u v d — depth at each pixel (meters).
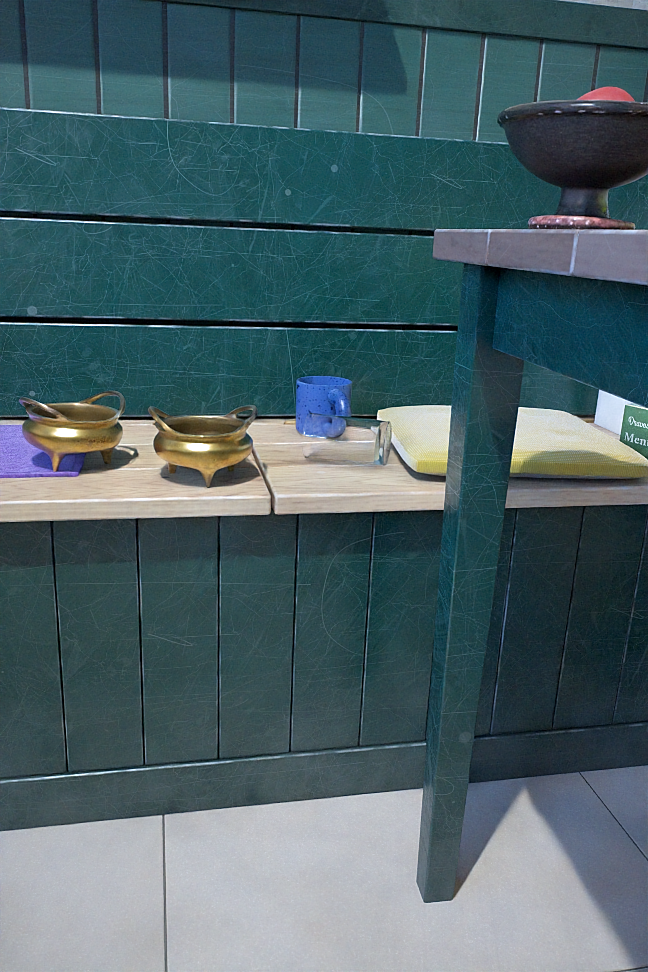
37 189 1.170
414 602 1.046
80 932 0.881
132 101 1.186
